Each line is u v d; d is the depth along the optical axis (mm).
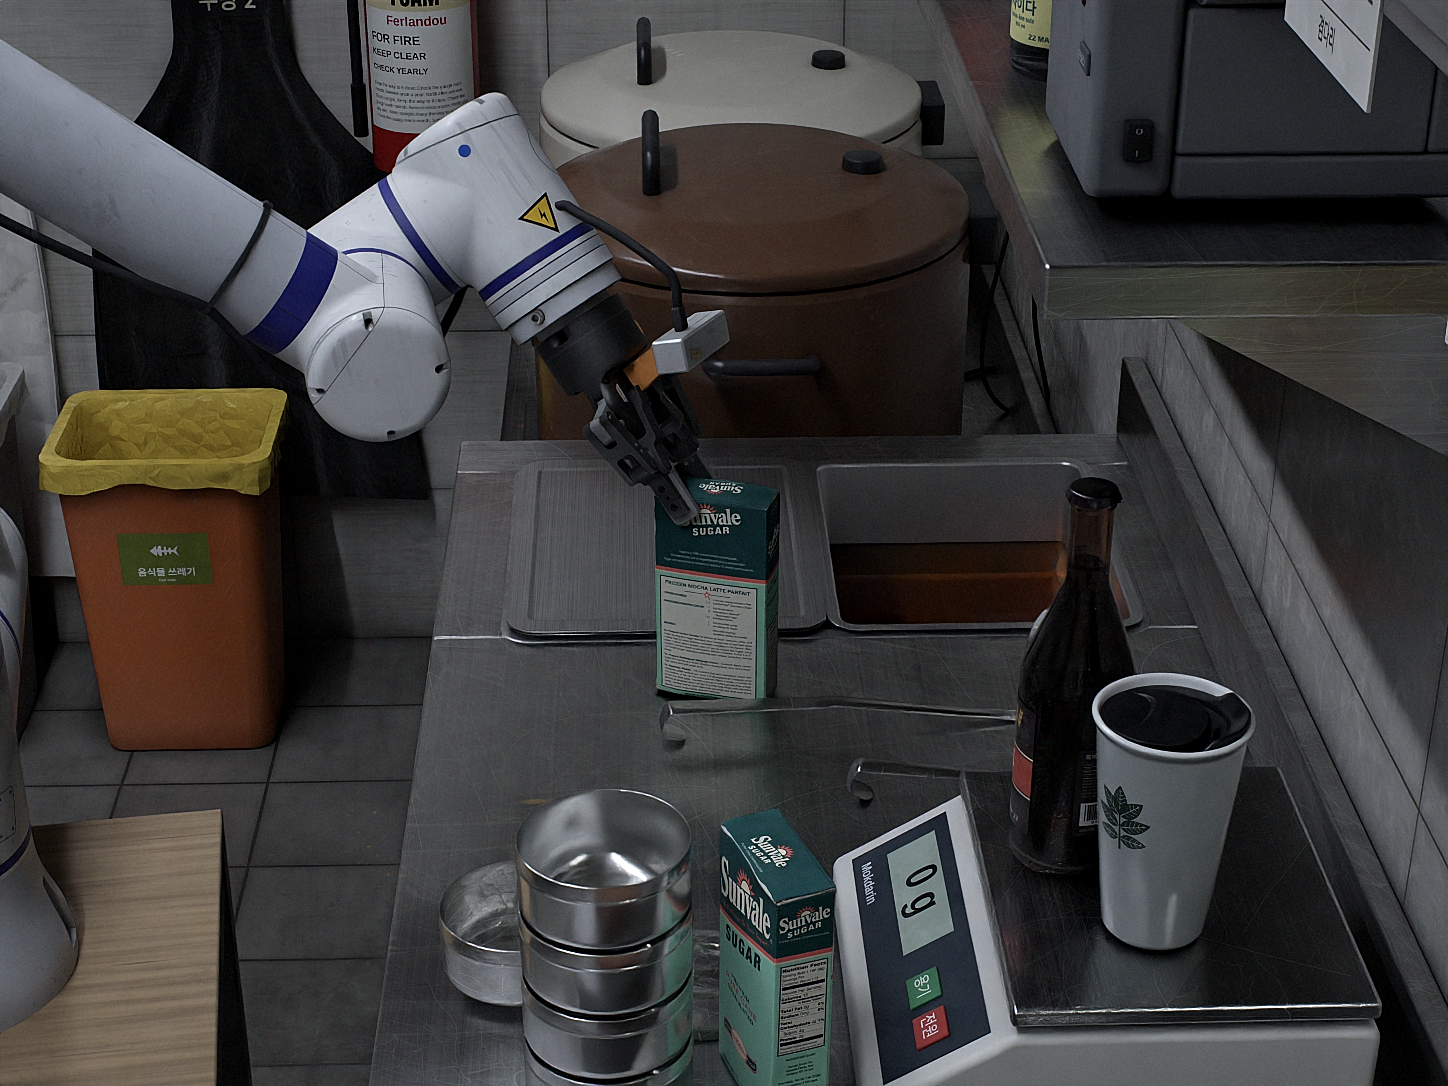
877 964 1538
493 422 3564
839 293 2371
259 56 3269
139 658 3356
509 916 1644
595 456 2314
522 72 3325
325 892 3138
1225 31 1202
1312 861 1537
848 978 1548
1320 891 1508
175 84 3274
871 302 2388
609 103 2931
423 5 3105
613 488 2238
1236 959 1447
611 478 2256
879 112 2935
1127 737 1392
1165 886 1421
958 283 2493
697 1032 1549
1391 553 1565
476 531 2176
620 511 2196
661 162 2548
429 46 3131
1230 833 1564
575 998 1402
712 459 2290
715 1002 1562
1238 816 1581
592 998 1399
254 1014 2919
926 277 2426
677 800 1795
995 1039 1420
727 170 2518
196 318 3434
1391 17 550
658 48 3100
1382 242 1208
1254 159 1233
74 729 3486
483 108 1792
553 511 2196
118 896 1911
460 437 3573
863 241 2394
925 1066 1435
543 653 1985
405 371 1676
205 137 3295
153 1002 1795
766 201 2443
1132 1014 1408
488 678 1950
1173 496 2108
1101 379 2550
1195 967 1441
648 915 1381
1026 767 1496
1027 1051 1415
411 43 3127
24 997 1771
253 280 1650
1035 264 1208
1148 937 1444
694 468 1877
